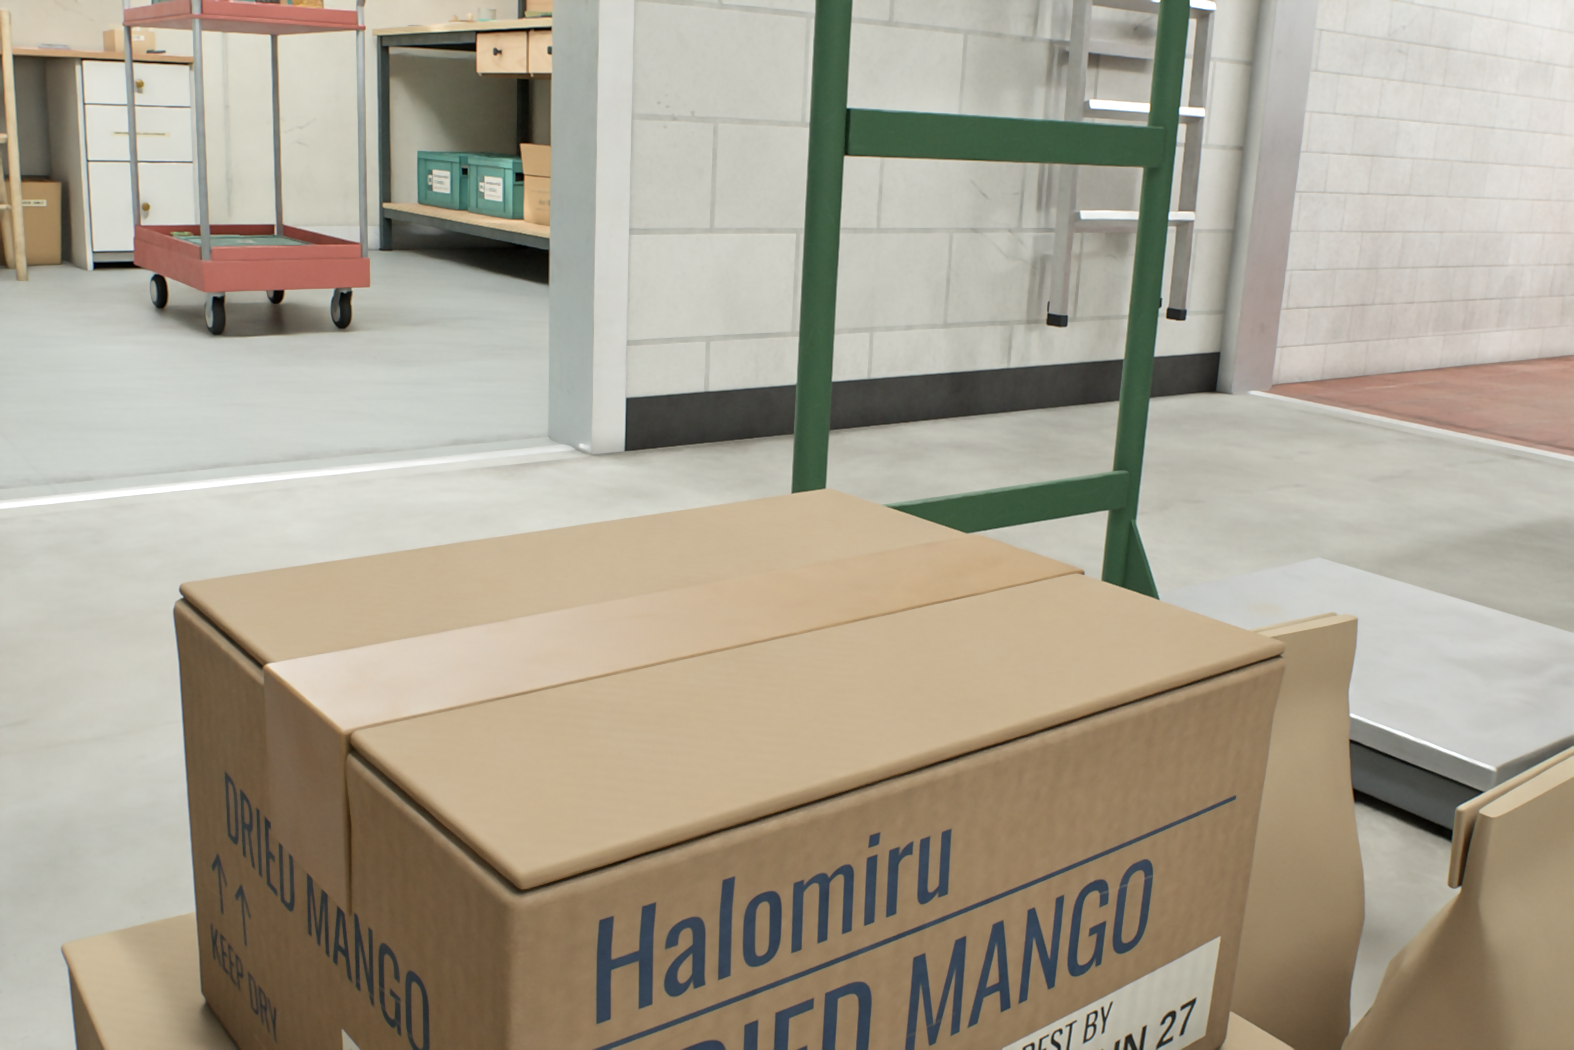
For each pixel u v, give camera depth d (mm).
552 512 2324
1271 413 3504
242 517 2210
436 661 361
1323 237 3903
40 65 5353
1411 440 3265
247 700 370
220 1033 426
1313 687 696
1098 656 390
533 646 375
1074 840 366
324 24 3780
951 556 473
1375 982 1119
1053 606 430
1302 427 3349
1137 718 370
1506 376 4328
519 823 283
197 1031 426
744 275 2838
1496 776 1295
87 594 1838
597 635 385
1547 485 2882
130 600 1824
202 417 2880
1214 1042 437
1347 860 689
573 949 276
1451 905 549
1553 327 4763
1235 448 3078
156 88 5109
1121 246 3447
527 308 4678
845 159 2916
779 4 2743
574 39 2597
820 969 319
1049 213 3283
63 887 1158
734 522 502
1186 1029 425
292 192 6066
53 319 4018
